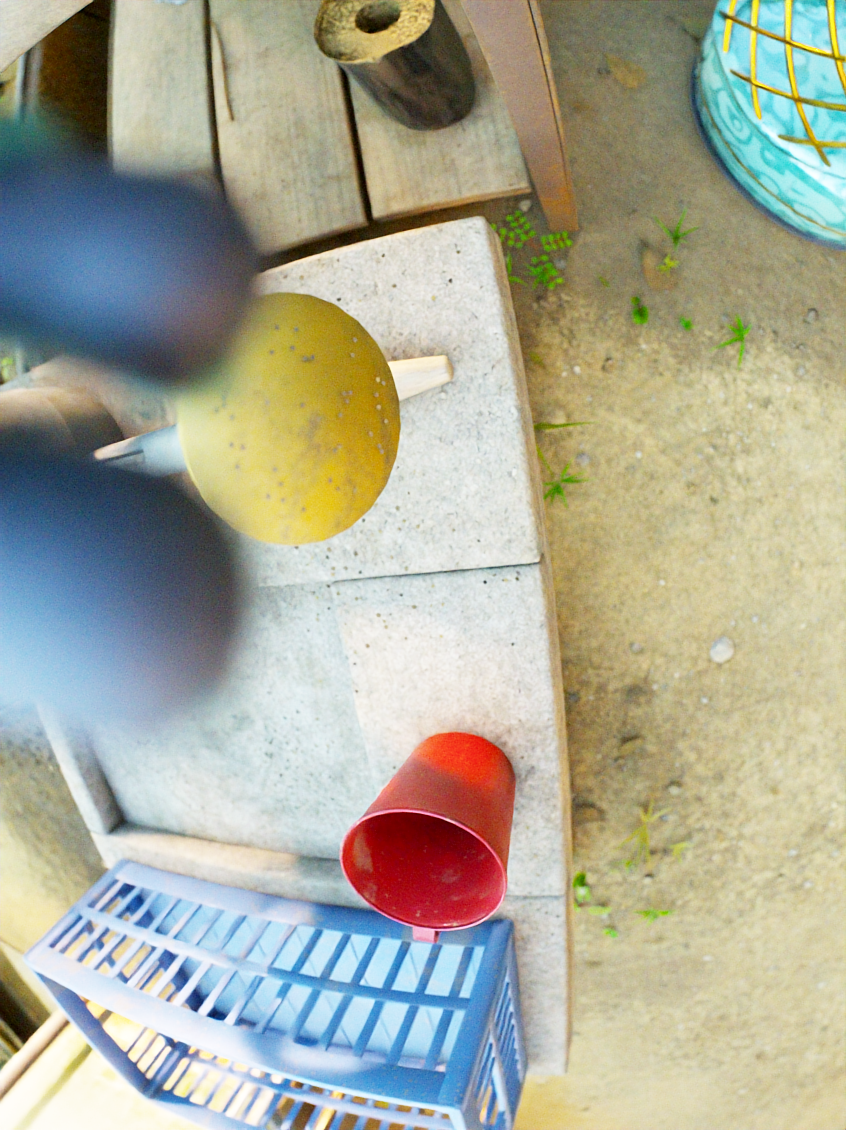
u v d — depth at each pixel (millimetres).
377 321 409
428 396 414
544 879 492
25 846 1607
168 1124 1266
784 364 714
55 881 1609
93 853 1453
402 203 612
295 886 581
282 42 581
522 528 420
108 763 676
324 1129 1320
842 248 619
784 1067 1033
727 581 814
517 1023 523
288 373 182
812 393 711
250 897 590
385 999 435
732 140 557
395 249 392
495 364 396
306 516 193
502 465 412
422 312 399
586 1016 1121
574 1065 1192
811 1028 974
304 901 583
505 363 394
